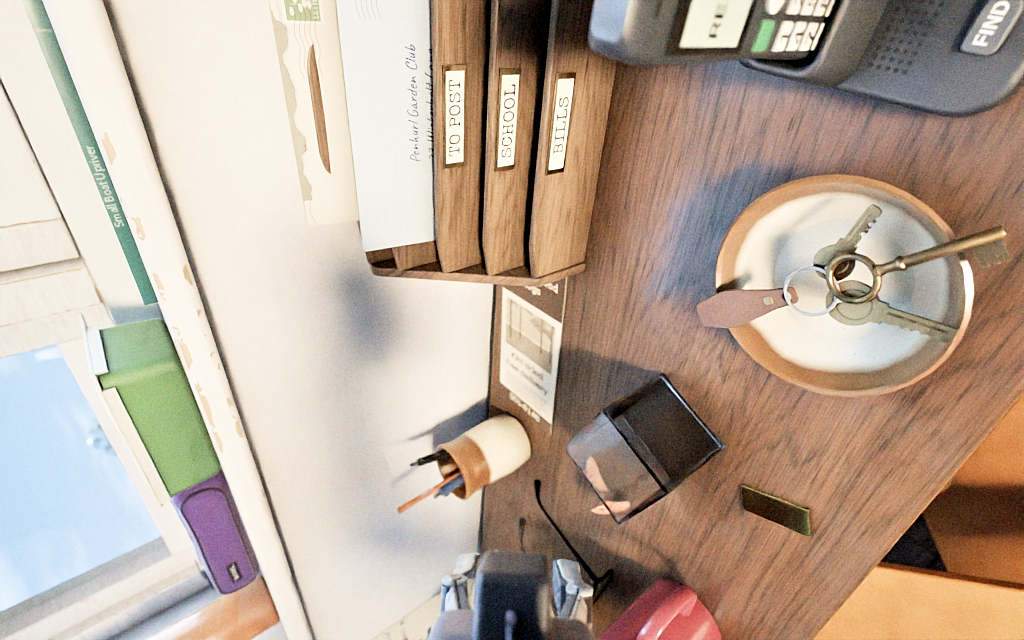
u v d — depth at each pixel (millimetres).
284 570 573
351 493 630
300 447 542
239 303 425
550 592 147
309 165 357
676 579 492
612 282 437
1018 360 242
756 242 311
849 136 268
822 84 242
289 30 311
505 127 357
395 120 352
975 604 456
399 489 690
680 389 414
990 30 199
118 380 414
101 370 408
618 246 419
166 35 314
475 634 146
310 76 329
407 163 372
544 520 668
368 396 570
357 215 393
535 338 553
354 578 722
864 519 325
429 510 762
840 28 216
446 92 341
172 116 336
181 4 312
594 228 434
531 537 714
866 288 255
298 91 330
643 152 372
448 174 376
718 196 336
